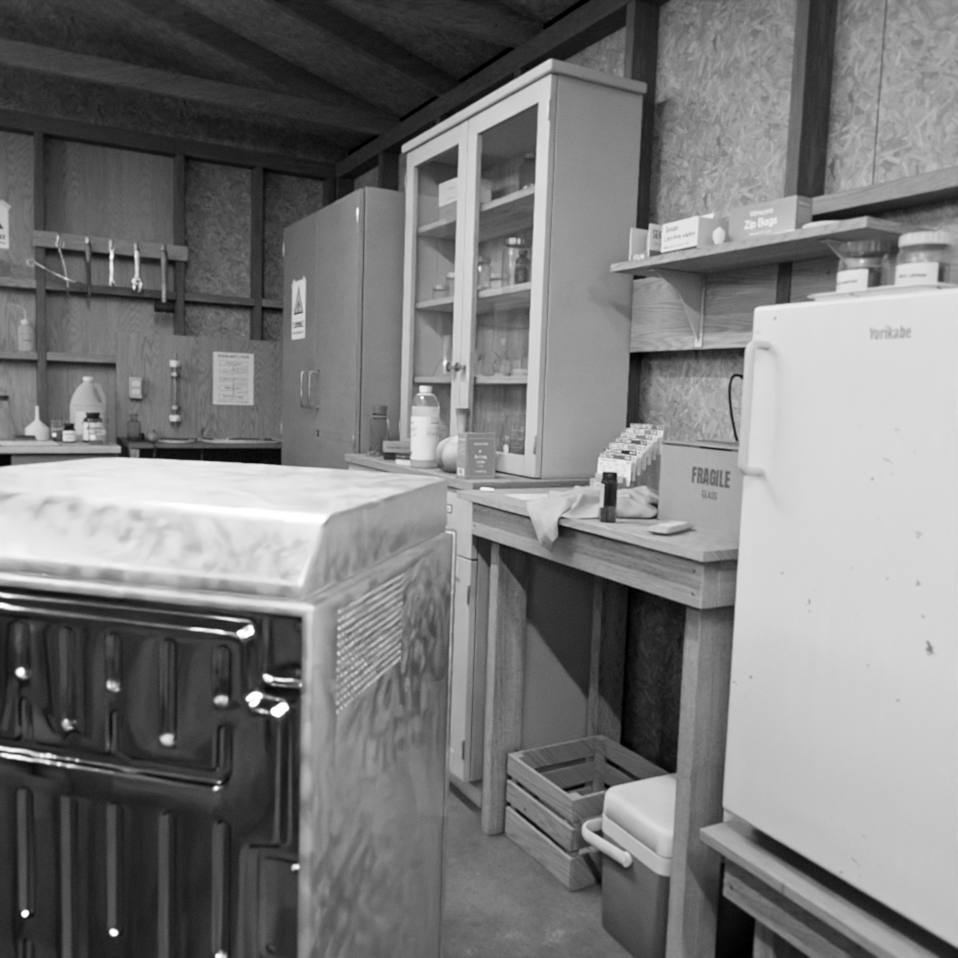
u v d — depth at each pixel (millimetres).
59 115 3963
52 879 1101
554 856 2009
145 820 1058
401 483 1416
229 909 1047
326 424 3322
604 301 2364
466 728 2285
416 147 2932
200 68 4105
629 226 2379
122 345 4095
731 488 1604
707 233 1962
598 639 2313
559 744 2251
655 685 2486
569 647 2420
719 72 2226
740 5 2159
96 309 4119
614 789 1824
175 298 4201
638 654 2551
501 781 2202
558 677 2412
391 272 3065
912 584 1096
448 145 2725
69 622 1061
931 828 1079
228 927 1051
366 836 1173
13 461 3511
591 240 2324
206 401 4307
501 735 2187
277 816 1013
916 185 1658
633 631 2570
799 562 1252
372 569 1172
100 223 4090
